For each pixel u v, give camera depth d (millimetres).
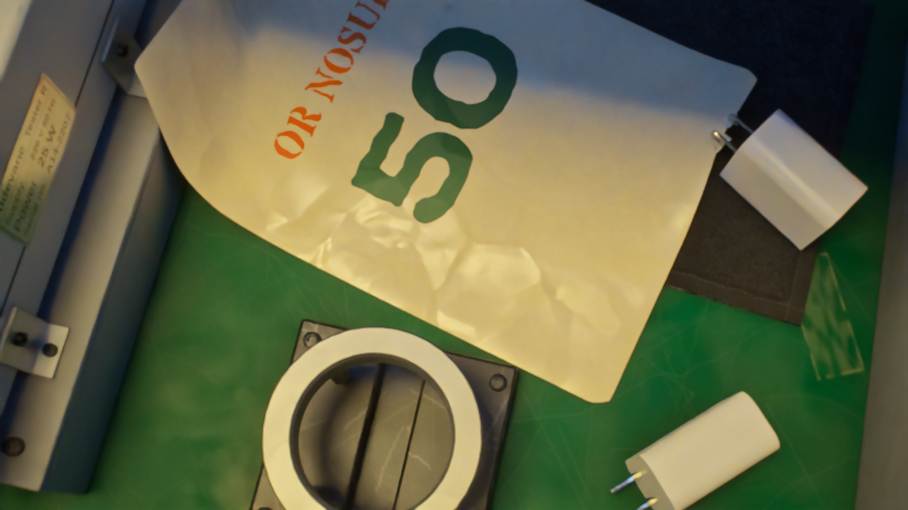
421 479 444
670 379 476
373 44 515
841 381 477
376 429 464
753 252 489
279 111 504
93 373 434
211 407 469
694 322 483
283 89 508
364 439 454
